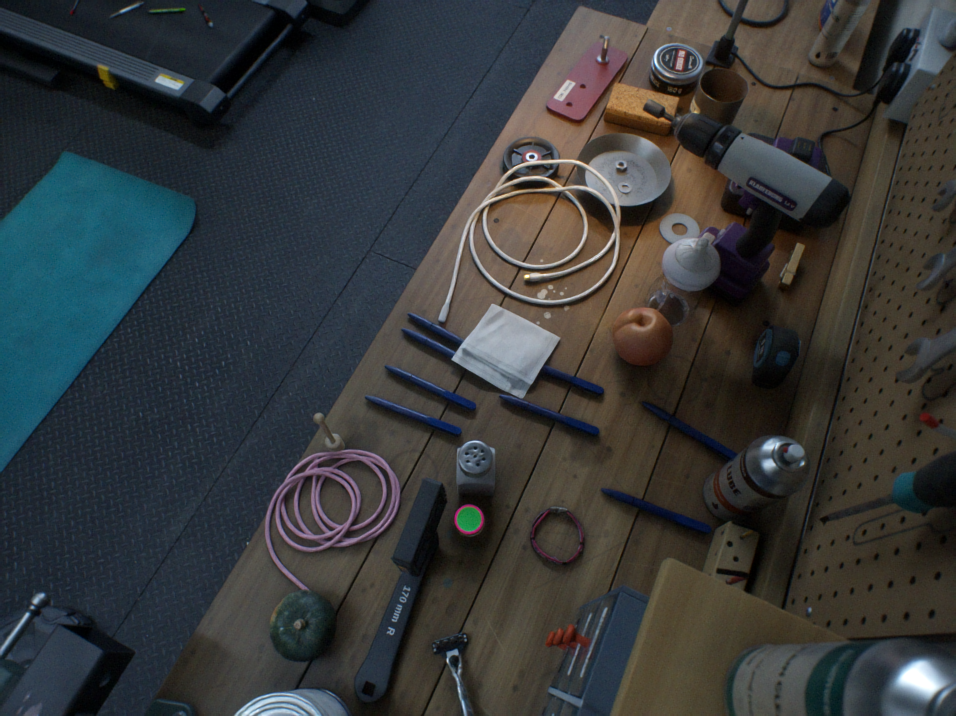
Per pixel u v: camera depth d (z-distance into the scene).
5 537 1.644
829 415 0.747
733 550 0.703
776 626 0.395
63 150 2.210
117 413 1.790
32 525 1.657
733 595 0.403
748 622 0.396
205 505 1.678
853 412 0.633
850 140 1.023
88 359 1.856
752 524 0.763
